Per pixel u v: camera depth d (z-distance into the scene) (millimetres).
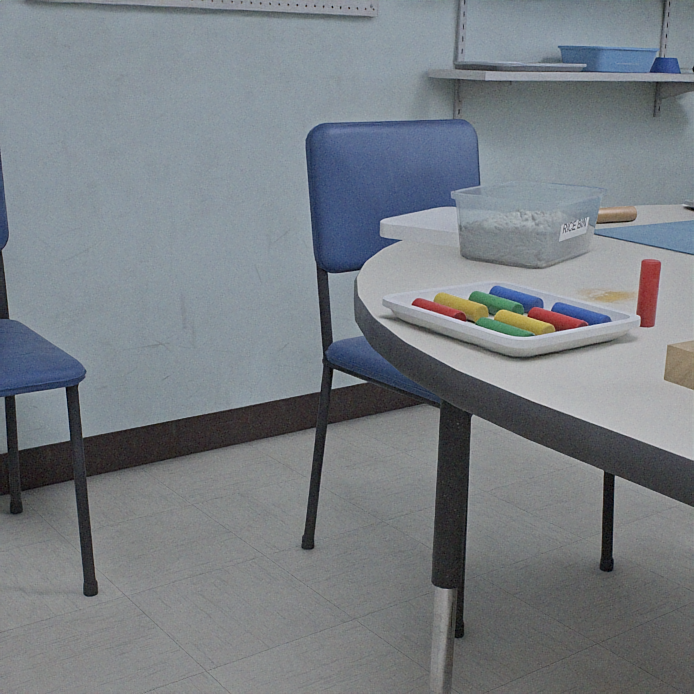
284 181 2717
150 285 2562
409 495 2518
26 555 2175
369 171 2088
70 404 1933
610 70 3021
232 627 1926
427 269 1315
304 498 2486
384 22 2785
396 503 2472
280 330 2815
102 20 2346
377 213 2107
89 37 2337
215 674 1781
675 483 725
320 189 2031
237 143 2612
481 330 944
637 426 777
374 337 1064
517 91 3115
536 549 2260
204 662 1815
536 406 822
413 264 1343
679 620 1990
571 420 795
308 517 2213
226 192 2626
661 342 1007
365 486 2563
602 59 2988
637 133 3465
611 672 1816
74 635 1886
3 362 1874
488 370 904
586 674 1809
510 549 2257
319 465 2175
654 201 3594
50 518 2347
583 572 2165
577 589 2096
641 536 2335
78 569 2123
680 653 1880
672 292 1222
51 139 2340
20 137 2299
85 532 1992
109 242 2475
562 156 3286
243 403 2799
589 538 2318
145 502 2441
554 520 2403
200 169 2570
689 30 3500
